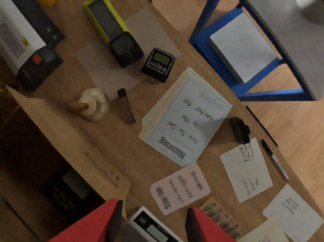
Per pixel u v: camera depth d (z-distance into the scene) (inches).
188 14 56.26
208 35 50.76
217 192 24.31
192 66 23.56
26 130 23.53
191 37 48.19
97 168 19.97
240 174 24.17
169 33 23.37
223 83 23.64
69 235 2.58
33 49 20.77
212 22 56.34
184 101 23.67
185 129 23.83
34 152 23.97
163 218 24.50
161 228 23.93
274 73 57.00
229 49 47.01
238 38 46.85
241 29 46.73
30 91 23.76
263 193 24.31
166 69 22.50
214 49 49.66
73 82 23.69
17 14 21.00
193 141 23.90
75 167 14.38
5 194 18.87
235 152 24.03
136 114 23.86
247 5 22.55
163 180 24.22
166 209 24.41
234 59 47.12
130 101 23.79
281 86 57.19
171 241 23.89
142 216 23.71
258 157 24.06
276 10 21.75
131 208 24.44
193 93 23.62
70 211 23.47
